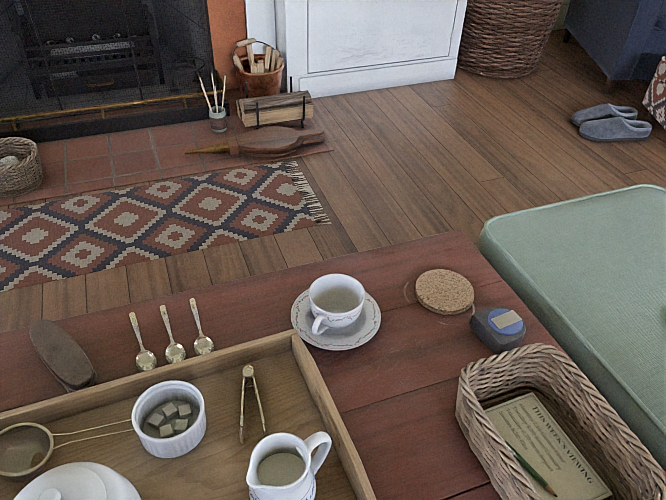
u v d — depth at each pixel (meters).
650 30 2.244
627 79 2.384
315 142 2.087
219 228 1.689
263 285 0.953
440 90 2.468
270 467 0.638
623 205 1.144
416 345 0.864
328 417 0.732
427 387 0.806
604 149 2.124
